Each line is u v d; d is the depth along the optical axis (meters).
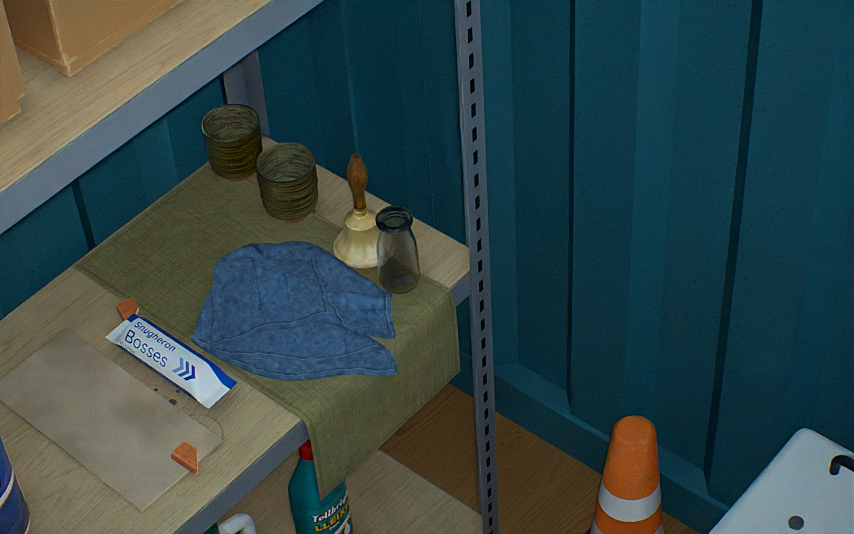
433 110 2.536
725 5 2.051
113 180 2.310
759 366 2.370
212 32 1.590
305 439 2.051
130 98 1.529
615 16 2.145
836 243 2.155
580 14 2.187
